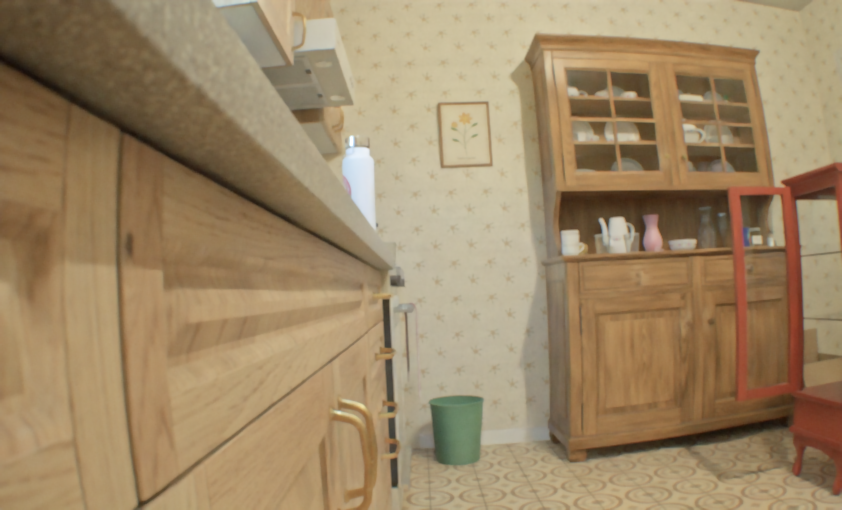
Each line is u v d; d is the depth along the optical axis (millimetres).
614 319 2429
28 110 133
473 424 2529
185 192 258
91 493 154
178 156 257
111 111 183
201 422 260
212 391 280
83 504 148
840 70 2639
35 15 106
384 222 2906
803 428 1716
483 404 2853
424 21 2964
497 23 2960
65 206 155
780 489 1662
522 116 2930
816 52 2861
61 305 152
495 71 2944
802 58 2941
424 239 2900
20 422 130
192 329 266
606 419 2399
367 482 636
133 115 191
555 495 2015
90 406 162
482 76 2943
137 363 200
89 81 153
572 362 2414
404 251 2898
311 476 537
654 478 2051
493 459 2571
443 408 2523
